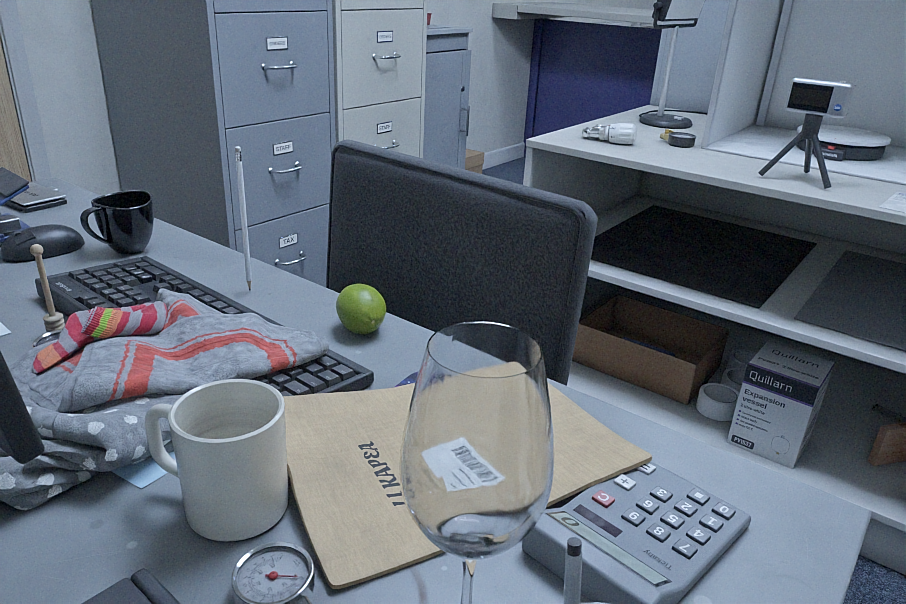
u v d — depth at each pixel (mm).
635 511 552
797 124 1896
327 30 2278
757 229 2022
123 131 2395
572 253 789
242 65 2063
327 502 551
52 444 551
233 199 2180
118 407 605
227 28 1988
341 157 994
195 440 481
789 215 2051
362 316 793
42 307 854
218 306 829
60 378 656
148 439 550
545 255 805
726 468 631
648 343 2086
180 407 522
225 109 2062
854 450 1658
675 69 2134
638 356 1842
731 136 1791
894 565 1504
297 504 544
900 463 1621
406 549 520
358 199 981
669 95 2170
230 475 495
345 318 802
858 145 1581
